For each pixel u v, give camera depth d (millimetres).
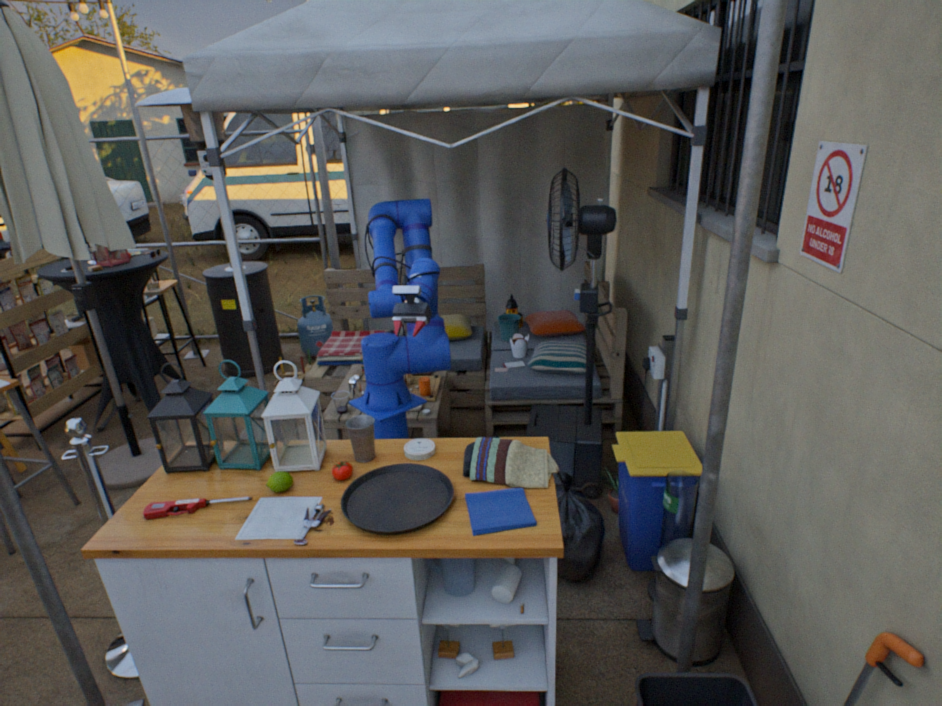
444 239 4361
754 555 1940
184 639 1551
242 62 2119
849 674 1403
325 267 4900
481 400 3869
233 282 4259
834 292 1432
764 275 1818
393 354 2315
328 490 1614
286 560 1427
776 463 1764
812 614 1571
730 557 2139
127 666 2115
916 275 1143
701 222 2288
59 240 2711
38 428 3916
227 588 1472
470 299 4568
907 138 1160
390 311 2058
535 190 4216
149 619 1528
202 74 2140
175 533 1472
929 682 1132
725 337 1317
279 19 2292
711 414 1404
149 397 3769
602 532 2435
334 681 1589
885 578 1259
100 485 1937
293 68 2119
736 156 2251
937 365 1092
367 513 1504
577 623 2238
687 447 2393
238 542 1429
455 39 2123
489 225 4292
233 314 4344
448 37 2144
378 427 2445
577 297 2738
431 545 1389
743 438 2010
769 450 1810
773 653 1787
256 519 1507
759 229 1985
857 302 1338
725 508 2194
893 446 1223
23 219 2687
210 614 1511
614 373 3298
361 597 1464
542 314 4165
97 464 1922
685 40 2027
